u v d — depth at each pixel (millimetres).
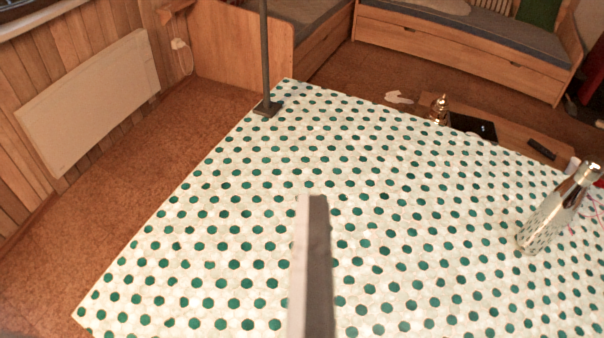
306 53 2182
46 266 1333
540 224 544
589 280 552
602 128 2286
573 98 2590
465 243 626
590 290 536
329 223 85
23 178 1362
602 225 650
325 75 2513
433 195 710
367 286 565
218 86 2379
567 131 2213
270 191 706
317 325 55
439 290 558
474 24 2392
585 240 621
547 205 525
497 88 2552
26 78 1221
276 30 1913
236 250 607
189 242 614
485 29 2353
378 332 508
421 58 2803
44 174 1488
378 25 2733
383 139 831
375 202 694
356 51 2817
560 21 2519
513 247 617
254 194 699
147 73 1888
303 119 875
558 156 1369
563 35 2437
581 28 2478
